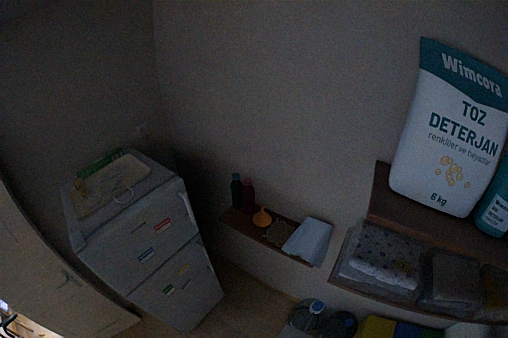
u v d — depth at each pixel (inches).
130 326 45.84
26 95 16.20
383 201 16.97
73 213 22.18
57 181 27.42
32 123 19.30
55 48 18.15
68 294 25.78
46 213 25.25
